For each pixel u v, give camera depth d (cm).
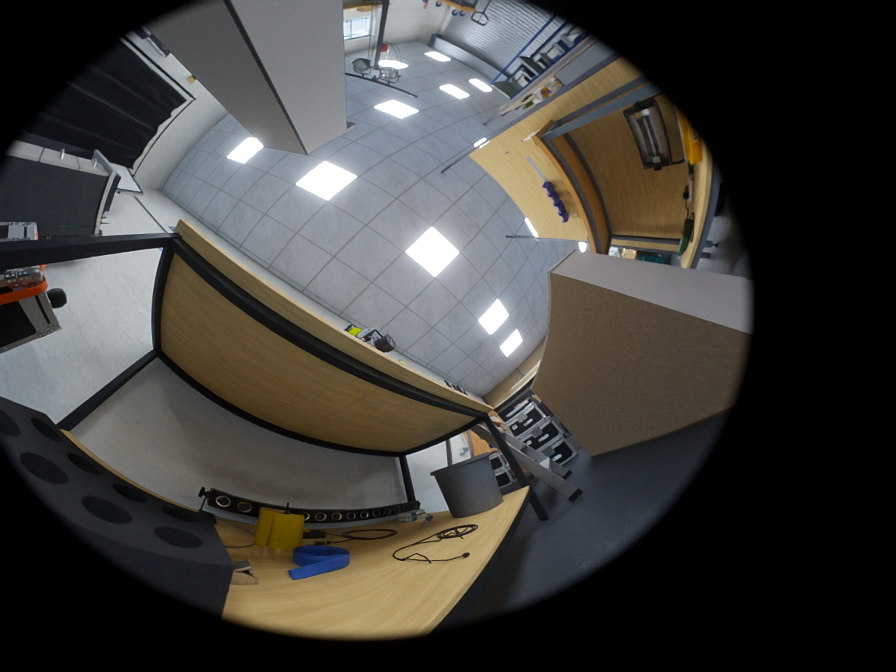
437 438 70.8
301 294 232.5
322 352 37.2
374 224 206.8
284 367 43.6
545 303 259.5
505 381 333.9
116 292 31.4
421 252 221.4
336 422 55.2
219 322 38.3
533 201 95.2
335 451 64.1
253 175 164.0
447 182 179.4
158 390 30.6
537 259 221.6
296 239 210.1
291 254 217.1
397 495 40.3
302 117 20.2
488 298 248.9
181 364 45.0
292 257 218.7
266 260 217.9
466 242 215.5
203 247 30.7
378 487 45.1
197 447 24.3
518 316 266.2
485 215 197.4
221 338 40.1
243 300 32.3
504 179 101.5
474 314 258.5
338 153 160.7
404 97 88.4
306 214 198.0
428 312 253.6
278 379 45.5
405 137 145.3
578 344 34.7
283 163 161.3
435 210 198.7
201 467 17.4
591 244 37.8
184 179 135.3
